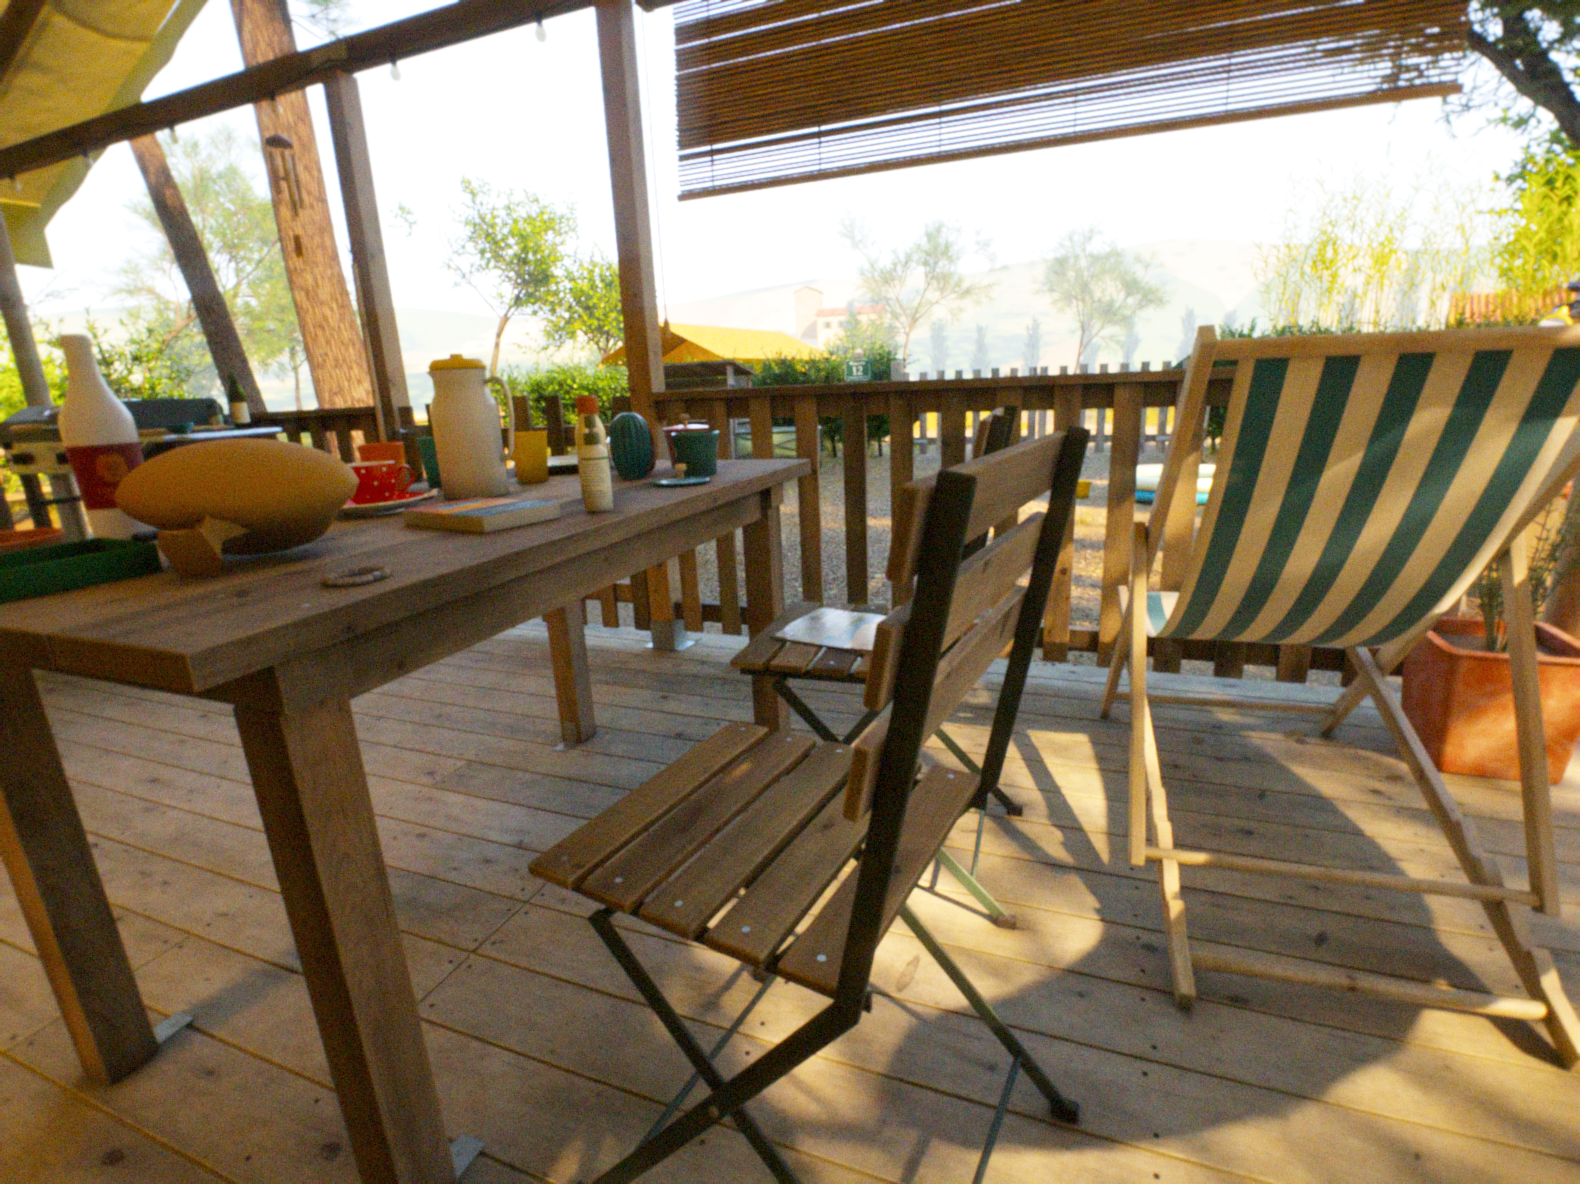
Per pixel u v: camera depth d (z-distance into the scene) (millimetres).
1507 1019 1040
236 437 2899
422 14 2452
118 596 711
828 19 2019
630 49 2266
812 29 2040
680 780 906
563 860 757
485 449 1279
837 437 9564
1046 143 1885
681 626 2755
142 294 34320
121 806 1789
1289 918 1261
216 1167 914
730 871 730
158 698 2472
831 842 770
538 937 1300
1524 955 1051
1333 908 1278
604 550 1114
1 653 635
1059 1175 869
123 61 3482
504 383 1279
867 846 518
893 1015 1107
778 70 2096
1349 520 1157
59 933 969
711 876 724
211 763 1996
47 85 3417
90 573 761
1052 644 2232
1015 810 1596
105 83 3548
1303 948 1193
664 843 780
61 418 985
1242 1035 1042
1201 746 1858
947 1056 1035
